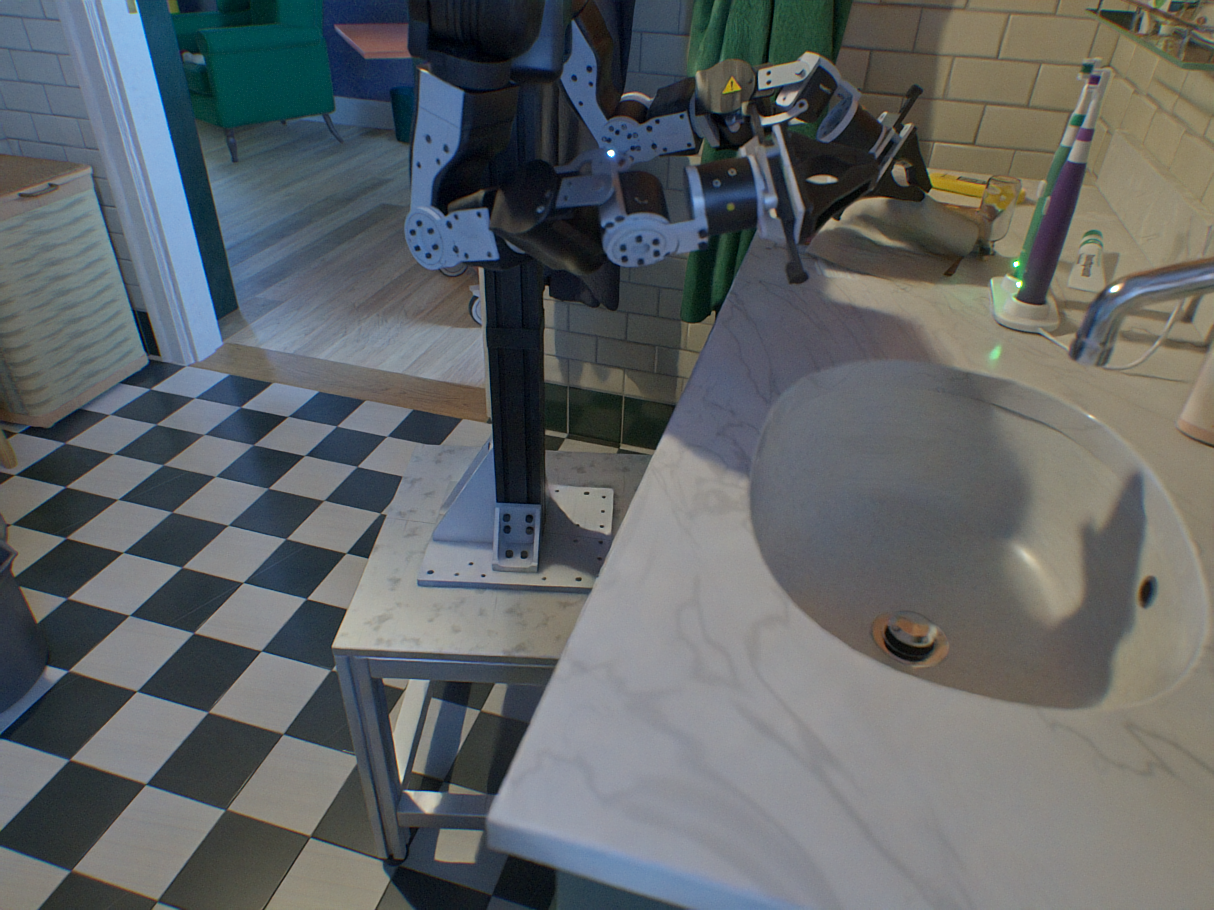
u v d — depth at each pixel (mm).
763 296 935
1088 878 382
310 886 1226
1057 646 717
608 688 464
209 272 2708
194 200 2588
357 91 5047
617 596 525
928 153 1659
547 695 459
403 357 2621
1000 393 802
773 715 452
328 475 2082
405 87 4828
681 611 516
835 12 1494
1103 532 724
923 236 1044
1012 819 406
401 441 2222
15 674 1456
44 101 2185
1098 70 763
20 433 2192
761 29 1482
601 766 422
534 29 656
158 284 2391
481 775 1391
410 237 787
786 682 472
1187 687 480
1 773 1362
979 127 1611
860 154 659
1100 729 452
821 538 833
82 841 1271
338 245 3416
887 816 404
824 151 660
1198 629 535
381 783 1140
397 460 2148
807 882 376
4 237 1973
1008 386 795
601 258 727
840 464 862
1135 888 379
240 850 1268
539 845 398
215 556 1817
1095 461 741
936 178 1310
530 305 947
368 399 2394
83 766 1378
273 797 1344
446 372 2549
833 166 668
